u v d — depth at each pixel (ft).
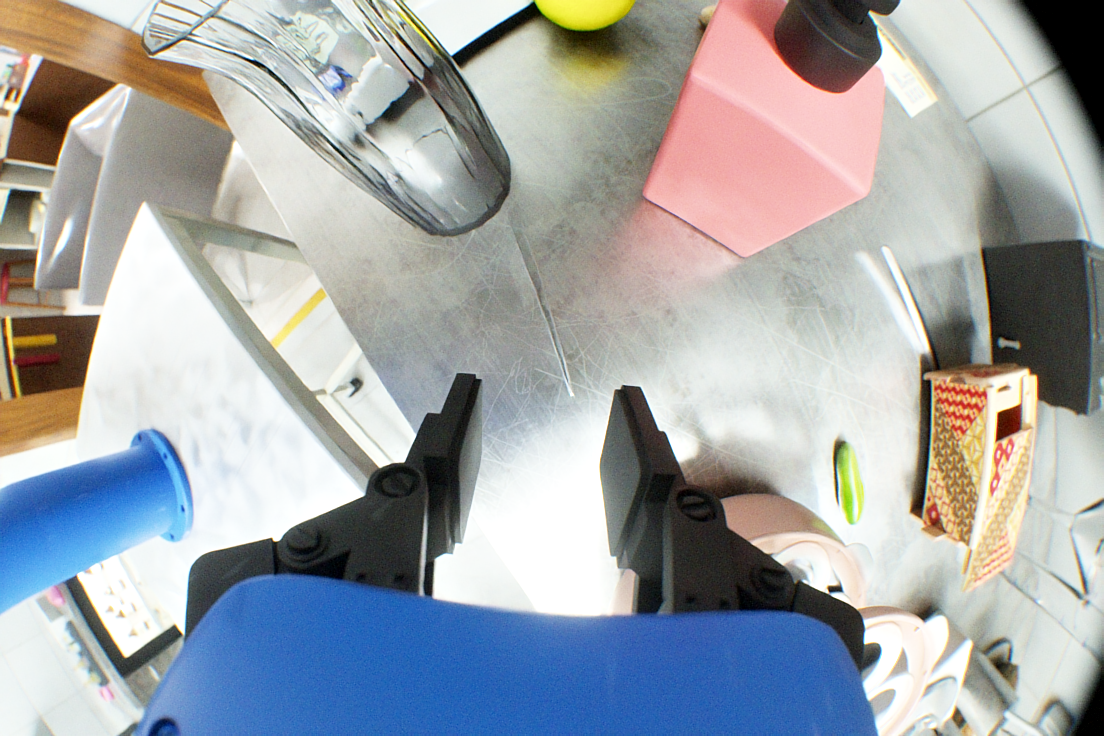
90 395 1.225
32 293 5.753
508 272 0.769
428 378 0.851
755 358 0.654
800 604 0.167
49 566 0.573
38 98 2.837
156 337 1.004
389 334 0.861
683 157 0.445
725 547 0.189
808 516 0.511
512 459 0.828
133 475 0.904
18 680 1.957
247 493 0.966
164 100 1.048
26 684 2.038
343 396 3.974
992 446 0.275
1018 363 0.280
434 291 0.818
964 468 0.358
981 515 0.291
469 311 0.804
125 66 0.749
